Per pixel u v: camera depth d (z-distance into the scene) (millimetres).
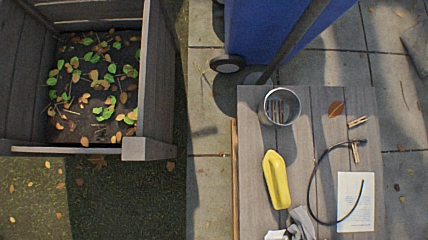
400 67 1413
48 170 1218
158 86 878
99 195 1211
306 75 1372
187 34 1382
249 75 1351
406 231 1242
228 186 1250
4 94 779
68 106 966
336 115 716
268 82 1348
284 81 1360
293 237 636
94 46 1010
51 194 1198
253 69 1365
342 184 682
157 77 861
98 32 1078
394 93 1381
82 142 973
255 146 690
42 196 1193
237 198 1106
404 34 1405
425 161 1317
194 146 1278
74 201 1198
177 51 1326
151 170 1245
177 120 1295
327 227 659
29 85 919
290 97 663
